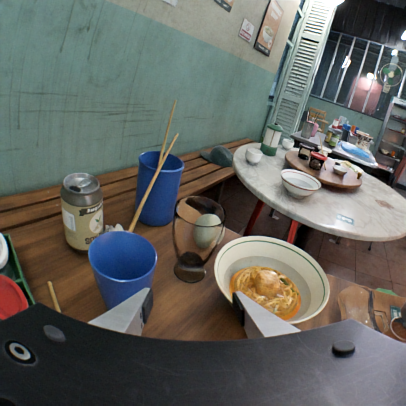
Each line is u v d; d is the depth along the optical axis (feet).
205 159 5.032
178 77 4.006
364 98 22.620
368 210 2.582
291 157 3.302
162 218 1.252
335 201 2.593
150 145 3.820
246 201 6.682
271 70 8.230
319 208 2.296
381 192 3.417
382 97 14.785
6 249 0.320
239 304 0.376
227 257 1.016
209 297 0.901
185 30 3.740
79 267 0.684
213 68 4.961
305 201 2.368
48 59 1.711
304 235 3.346
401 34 14.403
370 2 14.939
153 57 3.287
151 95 3.512
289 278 1.103
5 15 0.972
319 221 2.024
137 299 0.300
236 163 2.807
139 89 3.226
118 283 0.492
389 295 1.206
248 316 0.324
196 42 4.133
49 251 0.634
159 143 4.042
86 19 2.019
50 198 1.841
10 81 1.283
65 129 2.159
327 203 2.476
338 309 1.035
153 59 3.301
